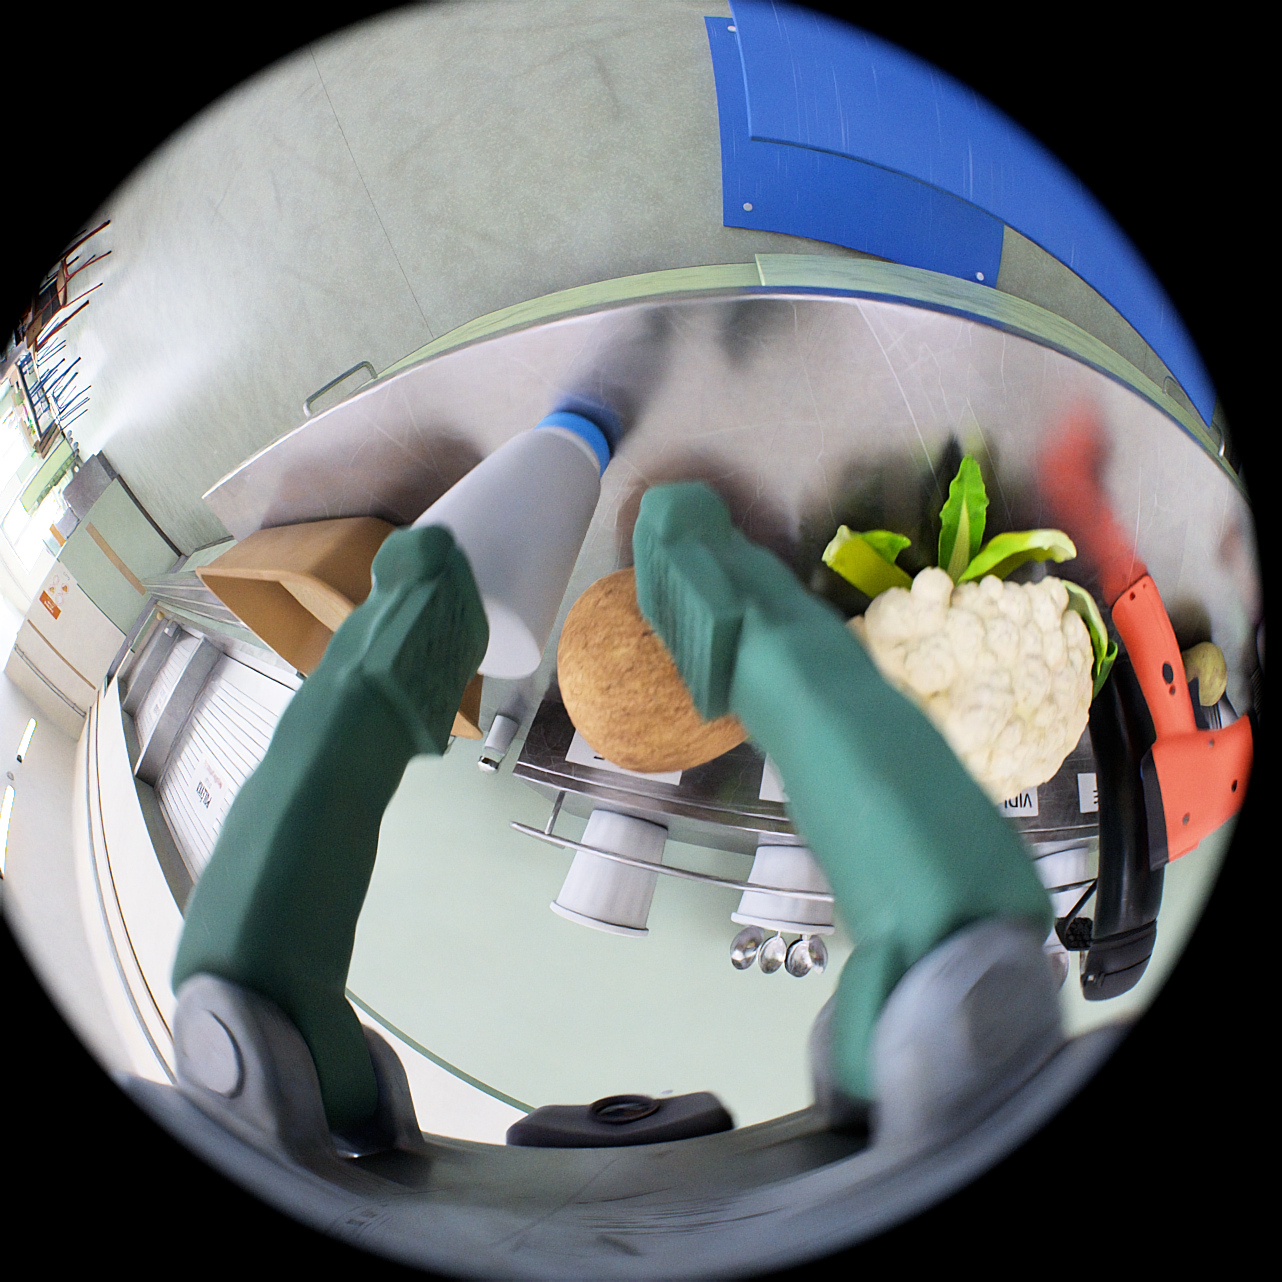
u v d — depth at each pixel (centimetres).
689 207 49.8
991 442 10.1
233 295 71.7
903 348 9.4
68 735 173.3
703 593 5.8
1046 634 8.7
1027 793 23.5
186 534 284.4
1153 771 5.1
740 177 40.1
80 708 199.3
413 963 45.9
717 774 36.1
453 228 60.8
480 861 55.2
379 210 54.5
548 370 15.0
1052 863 21.6
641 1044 34.2
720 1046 31.8
